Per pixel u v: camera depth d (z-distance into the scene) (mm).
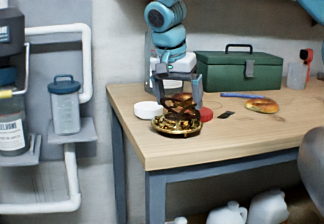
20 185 1207
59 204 1136
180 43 654
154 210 718
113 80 1200
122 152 1244
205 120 839
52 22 1041
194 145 700
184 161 674
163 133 760
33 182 1223
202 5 1212
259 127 811
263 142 730
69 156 1077
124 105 956
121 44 1164
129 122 822
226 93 1067
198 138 737
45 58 1075
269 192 1217
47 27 950
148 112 820
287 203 1577
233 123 835
